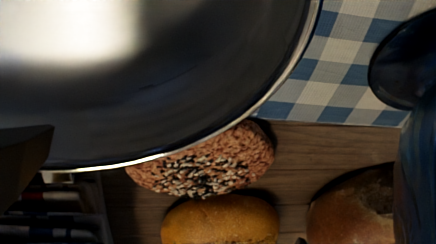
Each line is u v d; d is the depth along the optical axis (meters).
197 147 0.256
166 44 0.175
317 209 0.333
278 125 0.280
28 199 0.256
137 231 0.358
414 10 0.221
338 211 0.321
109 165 0.173
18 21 0.163
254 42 0.160
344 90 0.259
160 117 0.176
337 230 0.319
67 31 0.170
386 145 0.313
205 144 0.255
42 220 0.256
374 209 0.313
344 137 0.298
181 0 0.165
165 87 0.178
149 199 0.323
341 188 0.327
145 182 0.278
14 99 0.172
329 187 0.345
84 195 0.277
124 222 0.344
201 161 0.264
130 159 0.173
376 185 0.322
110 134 0.177
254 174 0.288
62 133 0.176
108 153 0.174
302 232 0.399
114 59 0.177
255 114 0.265
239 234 0.318
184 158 0.259
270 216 0.331
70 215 0.258
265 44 0.156
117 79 0.179
